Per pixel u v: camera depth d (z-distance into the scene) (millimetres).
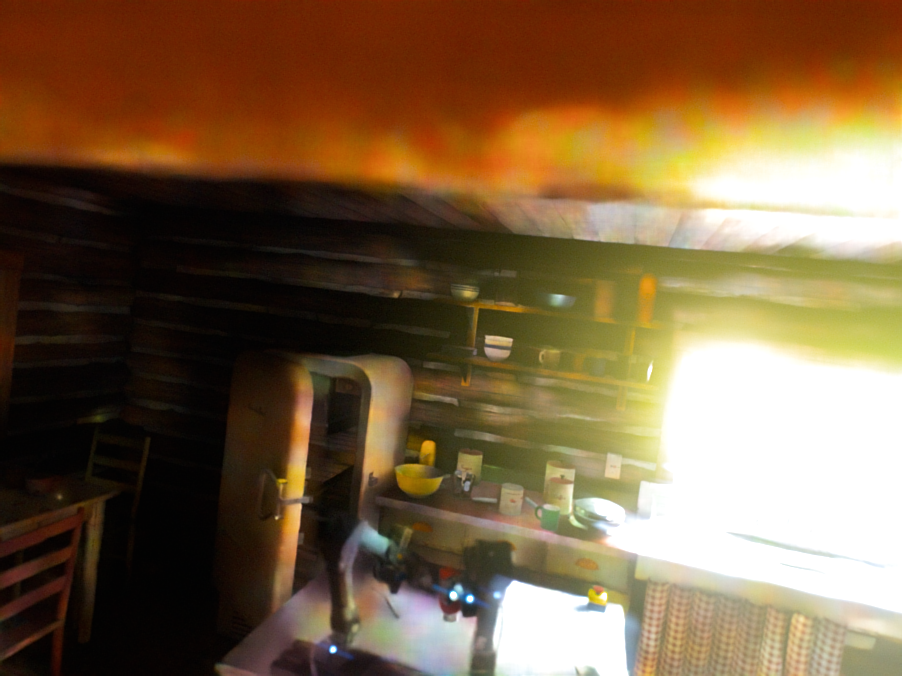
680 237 2741
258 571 2683
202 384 3953
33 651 2879
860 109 235
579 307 3260
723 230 2427
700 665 2476
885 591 2482
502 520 2760
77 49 286
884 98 222
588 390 3258
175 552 3993
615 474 3151
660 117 270
